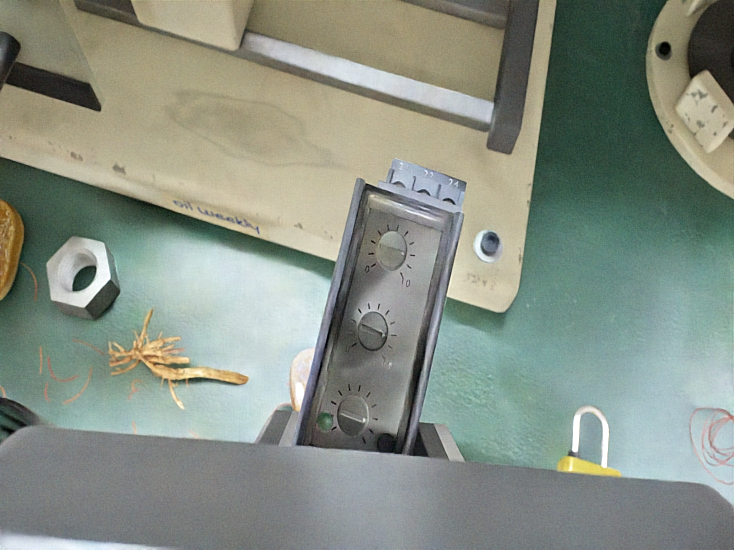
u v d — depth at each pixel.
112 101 0.336
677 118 0.374
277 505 0.064
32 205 0.345
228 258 0.341
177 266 0.338
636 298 0.344
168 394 0.315
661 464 0.316
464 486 0.071
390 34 0.360
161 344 0.310
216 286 0.335
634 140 0.377
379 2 0.367
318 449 0.076
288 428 0.125
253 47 0.342
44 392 0.313
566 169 0.369
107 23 0.353
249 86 0.344
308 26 0.359
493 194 0.329
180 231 0.344
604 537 0.064
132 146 0.328
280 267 0.340
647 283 0.347
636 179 0.369
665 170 0.371
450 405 0.320
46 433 0.075
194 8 0.317
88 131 0.330
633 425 0.321
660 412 0.324
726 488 0.313
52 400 0.312
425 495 0.068
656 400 0.326
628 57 0.397
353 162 0.331
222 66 0.347
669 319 0.341
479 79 0.352
